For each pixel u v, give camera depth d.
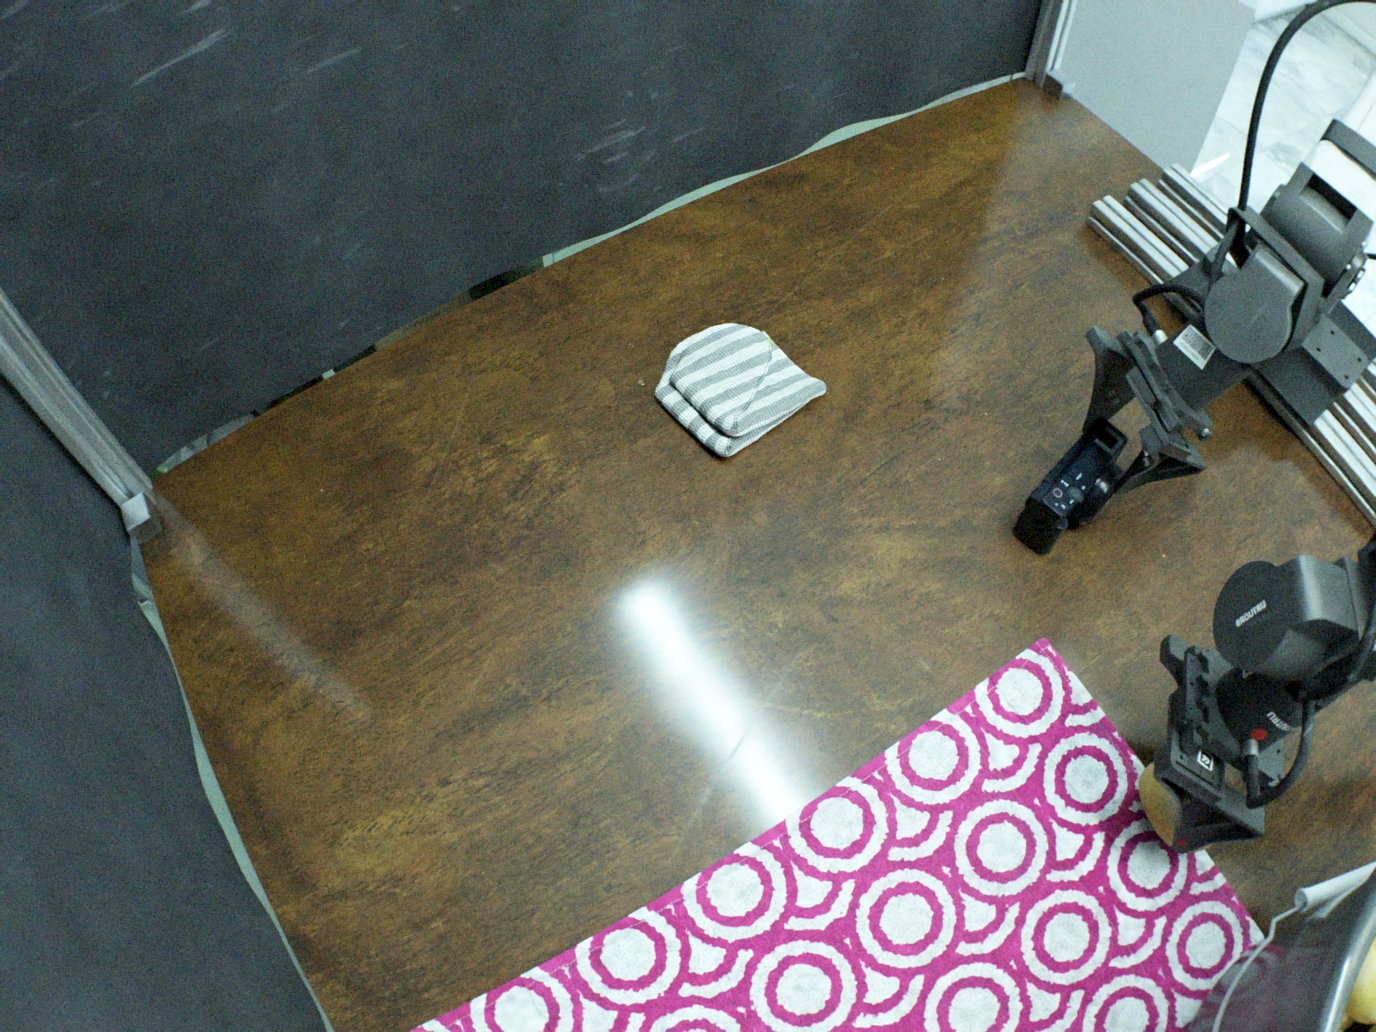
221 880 0.528
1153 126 1.504
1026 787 0.600
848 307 0.816
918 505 0.716
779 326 0.806
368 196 0.685
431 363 0.794
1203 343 0.563
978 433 0.748
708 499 0.722
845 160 0.918
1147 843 0.573
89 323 0.600
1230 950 0.526
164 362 0.676
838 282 0.831
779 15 0.753
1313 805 0.577
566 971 0.547
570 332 0.807
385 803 0.607
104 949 0.331
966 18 0.892
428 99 0.650
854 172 0.909
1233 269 0.788
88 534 0.628
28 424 0.568
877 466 0.734
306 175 0.631
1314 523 0.699
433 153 0.694
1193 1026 0.475
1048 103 0.983
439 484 0.733
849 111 0.931
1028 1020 0.518
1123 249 0.846
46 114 0.453
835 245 0.855
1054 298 0.823
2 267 0.509
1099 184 0.909
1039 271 0.840
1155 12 1.317
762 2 0.733
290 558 0.702
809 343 0.796
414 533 0.712
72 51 0.432
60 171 0.492
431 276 0.794
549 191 0.793
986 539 0.700
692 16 0.718
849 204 0.884
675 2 0.697
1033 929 0.550
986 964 0.540
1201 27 1.277
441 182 0.722
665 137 0.816
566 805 0.607
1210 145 2.273
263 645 0.666
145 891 0.409
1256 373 0.766
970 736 0.620
